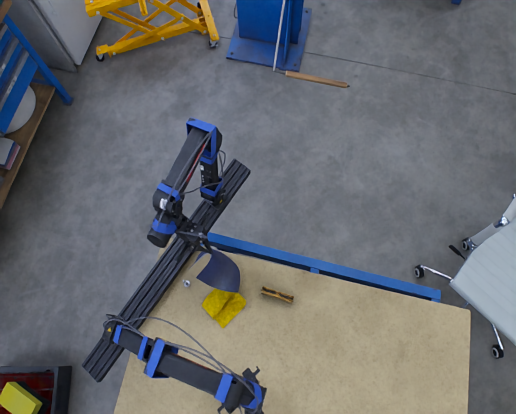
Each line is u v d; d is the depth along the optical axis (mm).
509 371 2009
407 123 2544
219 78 2737
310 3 2938
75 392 2079
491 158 2430
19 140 2408
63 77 2814
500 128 2500
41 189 2509
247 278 1373
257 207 2394
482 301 1616
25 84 2243
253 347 1293
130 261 2316
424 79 2655
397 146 2490
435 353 1258
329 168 2459
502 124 2509
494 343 2060
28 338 2188
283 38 2726
